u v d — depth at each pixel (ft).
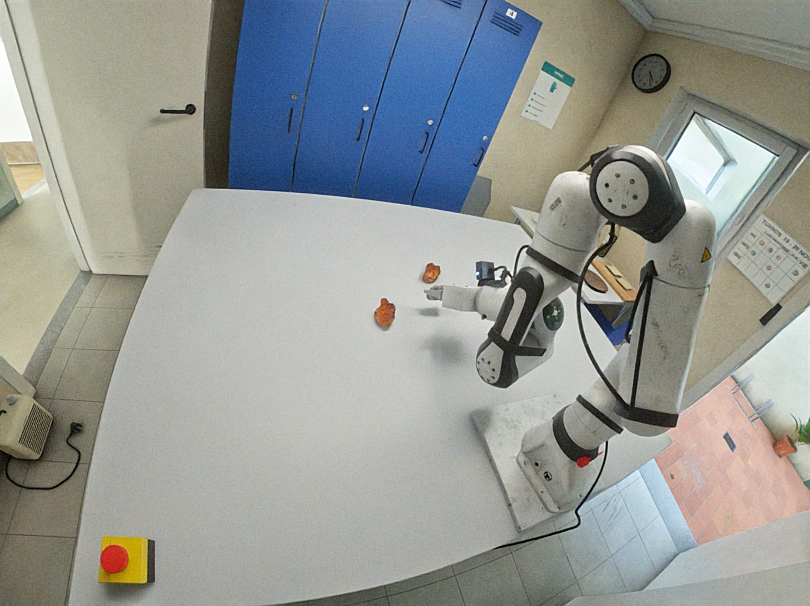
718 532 4.523
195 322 2.155
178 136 3.638
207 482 1.442
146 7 2.229
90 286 4.440
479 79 3.854
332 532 1.500
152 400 1.622
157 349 1.874
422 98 3.923
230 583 1.108
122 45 2.420
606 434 1.656
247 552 1.259
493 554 3.703
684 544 4.218
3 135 5.105
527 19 3.228
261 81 3.155
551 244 1.543
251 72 3.025
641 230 1.117
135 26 2.331
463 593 3.202
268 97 3.340
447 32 3.257
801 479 6.736
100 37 2.226
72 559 1.892
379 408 2.195
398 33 3.198
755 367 9.354
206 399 1.792
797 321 7.739
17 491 1.989
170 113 3.216
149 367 1.760
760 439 7.723
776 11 1.988
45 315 3.631
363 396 2.225
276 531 1.400
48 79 2.239
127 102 2.965
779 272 3.140
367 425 2.073
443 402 2.393
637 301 1.325
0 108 4.619
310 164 4.234
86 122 2.869
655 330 1.258
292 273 2.877
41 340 3.341
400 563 1.469
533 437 2.150
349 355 2.441
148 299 2.115
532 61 5.082
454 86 3.876
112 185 3.699
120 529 1.044
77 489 2.408
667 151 5.090
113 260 4.626
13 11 1.552
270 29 2.709
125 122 3.145
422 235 4.088
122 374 1.633
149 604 0.869
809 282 2.712
